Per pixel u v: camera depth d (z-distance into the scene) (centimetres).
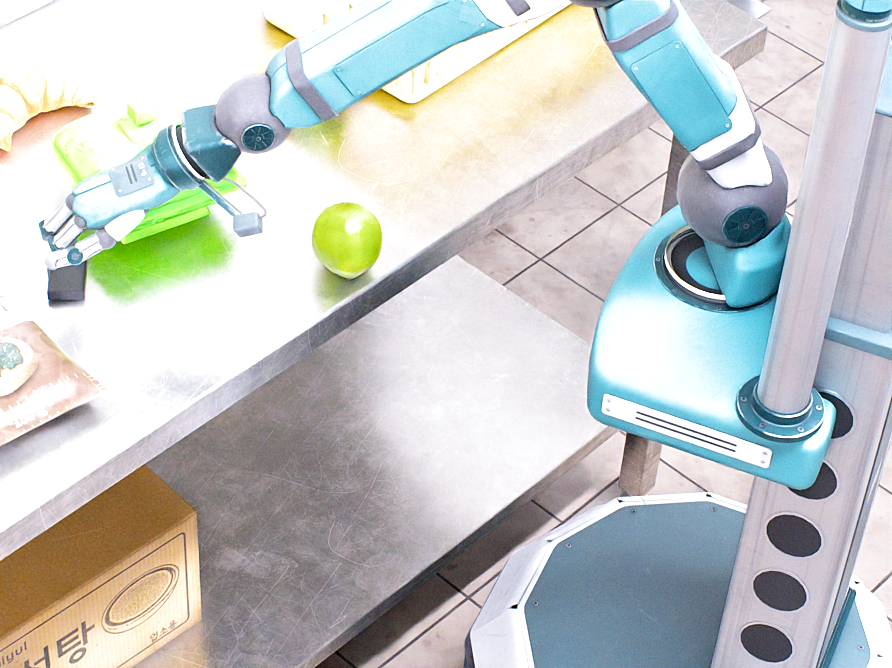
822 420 212.1
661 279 226.6
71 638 248.1
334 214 217.2
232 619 267.3
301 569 273.8
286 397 295.7
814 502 225.6
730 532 278.4
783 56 398.4
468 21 197.7
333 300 218.7
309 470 286.2
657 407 216.3
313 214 228.1
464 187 232.6
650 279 226.8
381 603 270.9
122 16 252.3
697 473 320.9
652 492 317.7
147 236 224.2
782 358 206.1
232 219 226.9
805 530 228.7
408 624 297.6
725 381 216.3
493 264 352.2
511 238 357.1
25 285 218.0
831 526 226.8
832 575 231.3
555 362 303.3
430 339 305.4
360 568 274.4
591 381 219.3
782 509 228.2
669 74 204.9
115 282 219.0
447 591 302.2
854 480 221.3
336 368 300.2
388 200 230.4
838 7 180.9
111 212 206.3
